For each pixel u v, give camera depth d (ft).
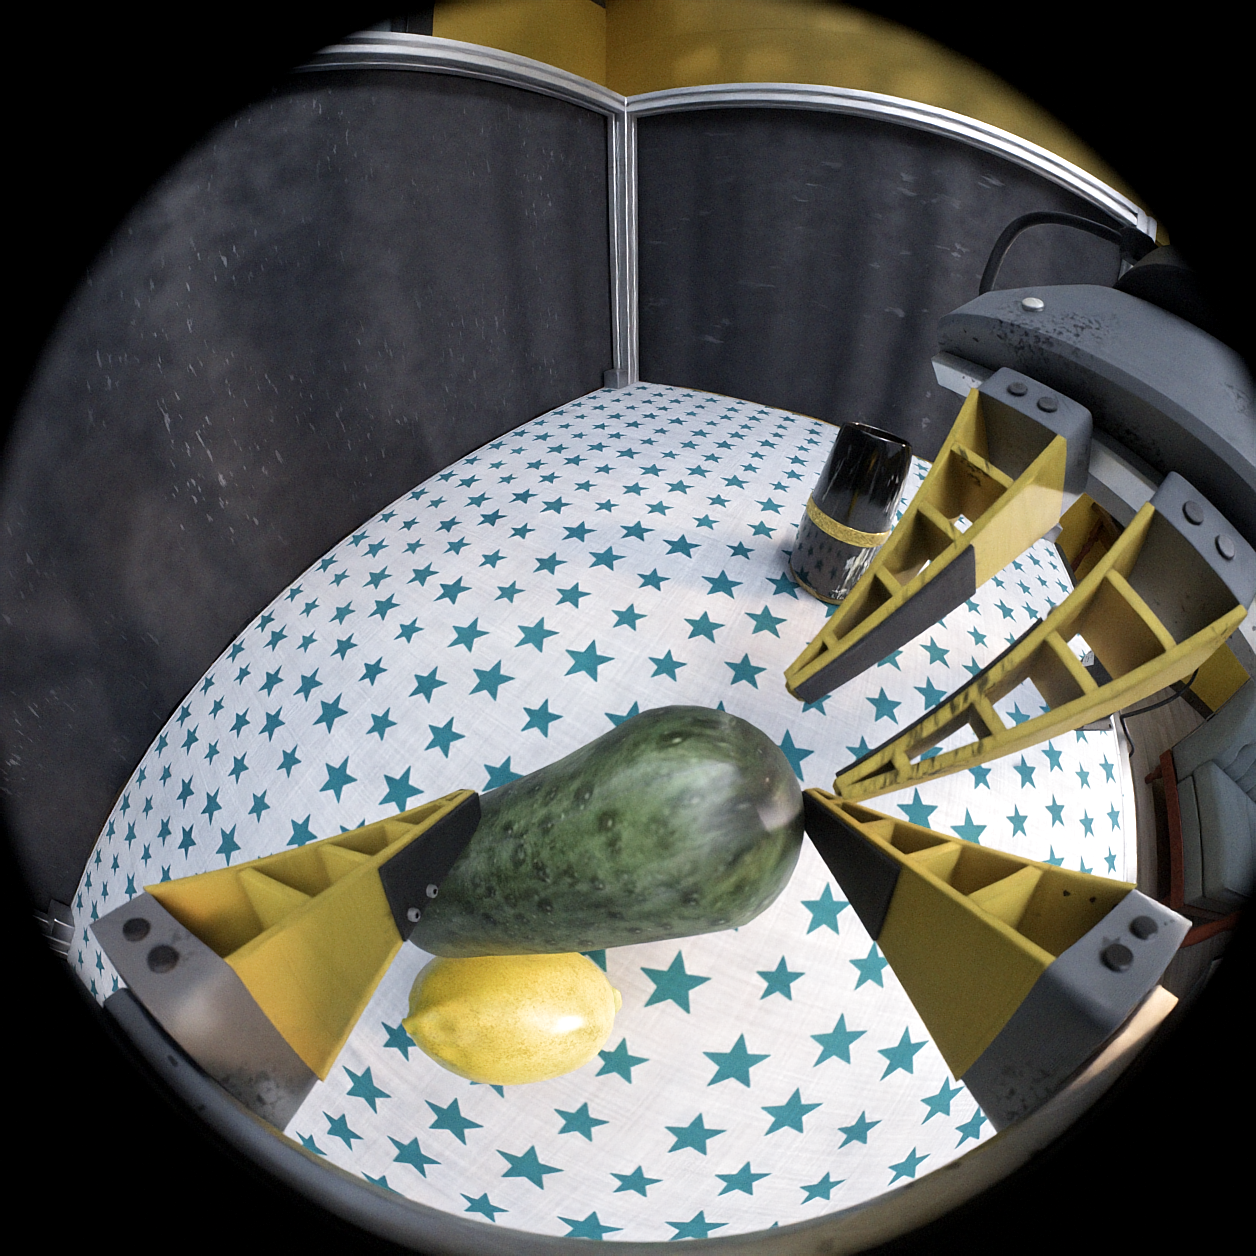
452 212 0.894
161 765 0.627
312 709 0.826
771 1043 0.411
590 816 0.229
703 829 0.200
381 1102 0.267
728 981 0.499
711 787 0.213
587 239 1.550
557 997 0.340
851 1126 0.253
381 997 0.429
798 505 1.386
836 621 0.221
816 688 0.230
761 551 1.199
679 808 0.207
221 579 0.896
